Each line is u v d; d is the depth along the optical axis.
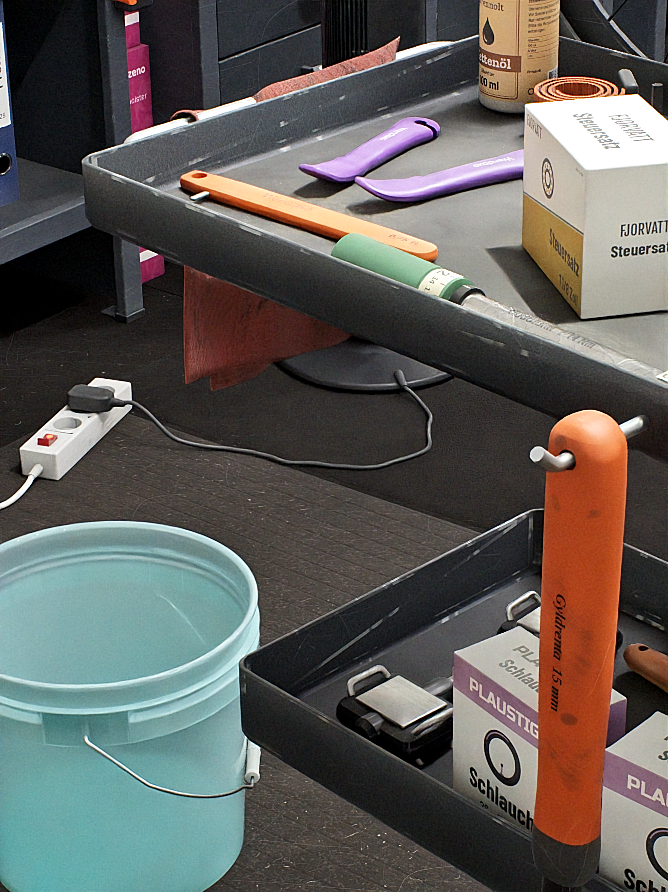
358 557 2.725
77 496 2.881
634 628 1.330
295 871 2.172
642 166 0.926
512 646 1.119
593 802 0.879
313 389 3.159
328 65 3.028
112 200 1.053
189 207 1.009
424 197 1.084
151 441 3.020
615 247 0.941
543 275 1.000
